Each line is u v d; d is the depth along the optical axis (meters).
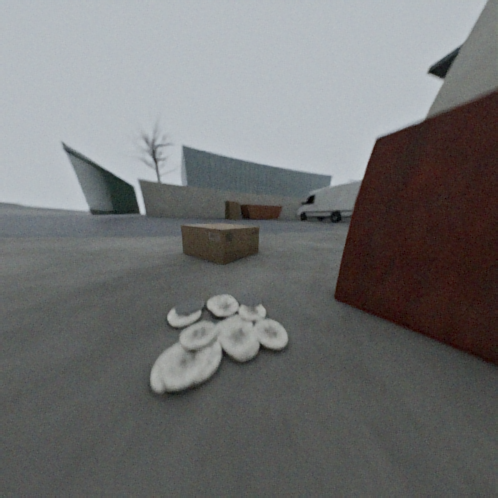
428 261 0.464
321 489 0.237
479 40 2.184
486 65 2.127
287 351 0.396
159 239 1.936
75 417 0.304
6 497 0.255
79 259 1.097
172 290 0.681
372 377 0.362
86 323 0.504
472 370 0.421
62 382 0.356
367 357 0.404
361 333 0.476
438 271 0.457
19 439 0.296
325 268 1.022
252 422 0.278
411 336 0.490
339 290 0.629
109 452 0.265
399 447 0.280
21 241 1.565
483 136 0.404
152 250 1.378
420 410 0.327
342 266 0.605
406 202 0.471
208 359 0.357
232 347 0.382
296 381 0.335
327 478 0.244
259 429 0.272
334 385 0.336
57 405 0.324
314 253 1.428
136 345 0.416
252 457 0.250
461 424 0.324
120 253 1.258
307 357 0.385
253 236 1.309
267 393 0.313
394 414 0.313
